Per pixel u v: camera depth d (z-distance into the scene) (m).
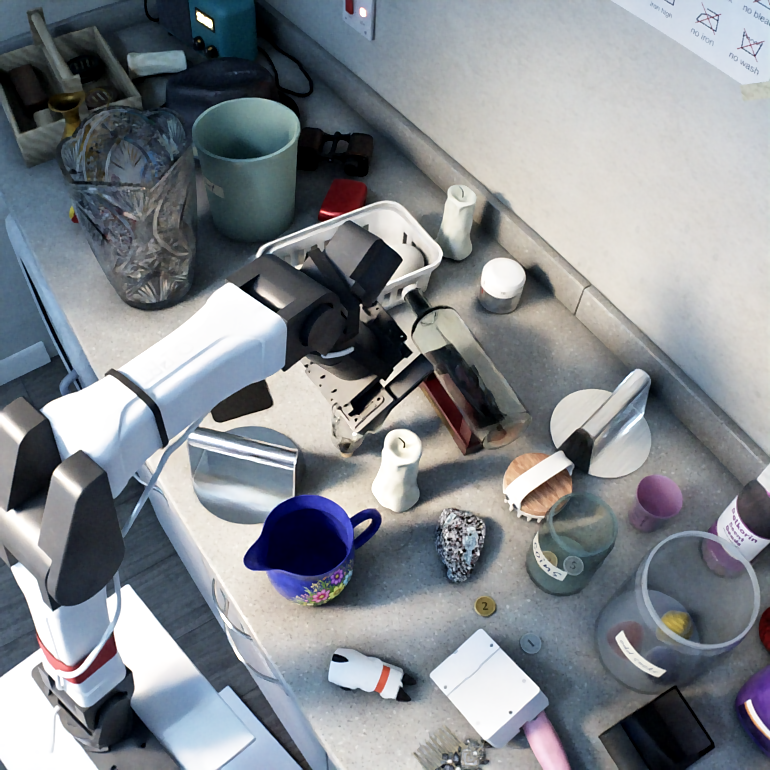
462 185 1.172
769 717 0.770
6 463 0.504
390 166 1.363
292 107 1.432
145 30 1.609
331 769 1.146
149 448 0.547
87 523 0.494
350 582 0.919
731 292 0.922
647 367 1.089
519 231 1.201
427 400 1.077
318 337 0.635
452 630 0.890
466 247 1.226
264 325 0.587
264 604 0.897
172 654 0.860
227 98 1.280
